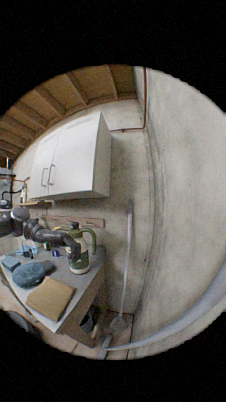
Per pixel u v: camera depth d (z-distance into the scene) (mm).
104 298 587
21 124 459
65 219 675
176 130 141
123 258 600
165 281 219
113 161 578
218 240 66
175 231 226
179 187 202
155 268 370
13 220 144
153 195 532
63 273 390
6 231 124
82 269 417
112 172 585
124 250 595
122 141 552
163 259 291
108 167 533
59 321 113
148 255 557
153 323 150
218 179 65
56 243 236
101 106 564
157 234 431
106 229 616
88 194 451
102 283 558
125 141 547
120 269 610
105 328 411
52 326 81
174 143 177
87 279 380
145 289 468
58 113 562
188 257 137
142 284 574
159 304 190
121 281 615
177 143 161
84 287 319
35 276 255
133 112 500
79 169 348
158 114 204
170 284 179
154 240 482
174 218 240
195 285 84
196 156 105
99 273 485
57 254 553
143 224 557
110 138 540
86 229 451
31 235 175
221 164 52
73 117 654
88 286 332
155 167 450
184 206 181
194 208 138
